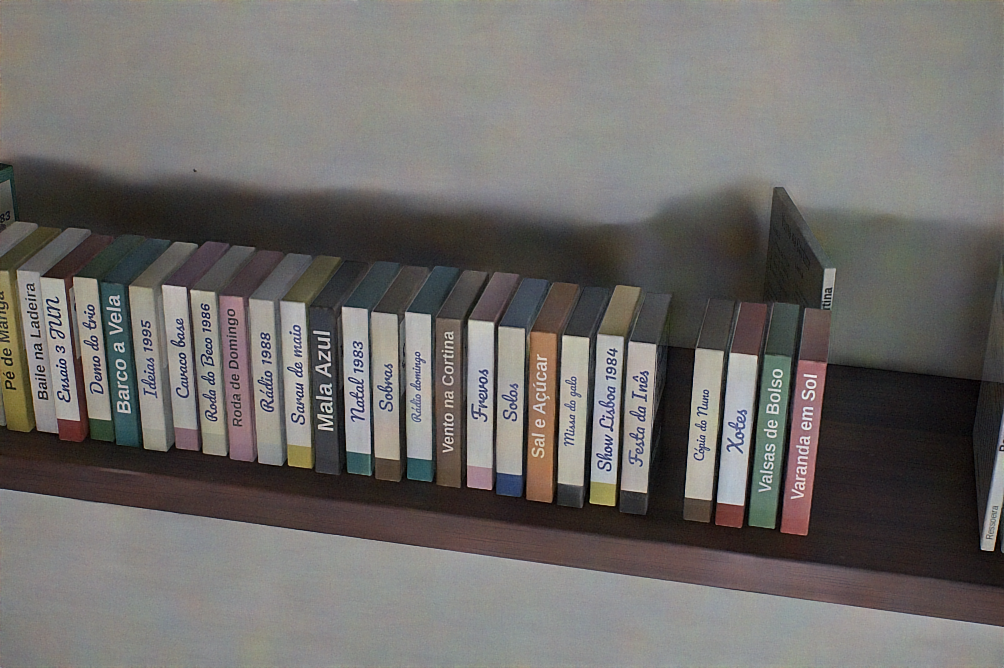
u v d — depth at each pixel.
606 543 0.896
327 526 0.932
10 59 1.142
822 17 1.007
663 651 1.237
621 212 1.091
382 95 1.093
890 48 1.006
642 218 1.090
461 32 1.062
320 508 0.928
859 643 1.196
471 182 1.106
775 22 1.014
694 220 1.082
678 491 0.937
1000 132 1.013
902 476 0.955
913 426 1.010
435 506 0.918
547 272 1.122
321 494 0.928
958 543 0.892
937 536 0.898
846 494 0.936
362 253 1.147
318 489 0.932
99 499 0.960
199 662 1.343
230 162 1.139
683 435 0.995
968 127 1.016
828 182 1.051
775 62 1.025
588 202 1.093
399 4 1.063
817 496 0.934
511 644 1.266
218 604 1.313
